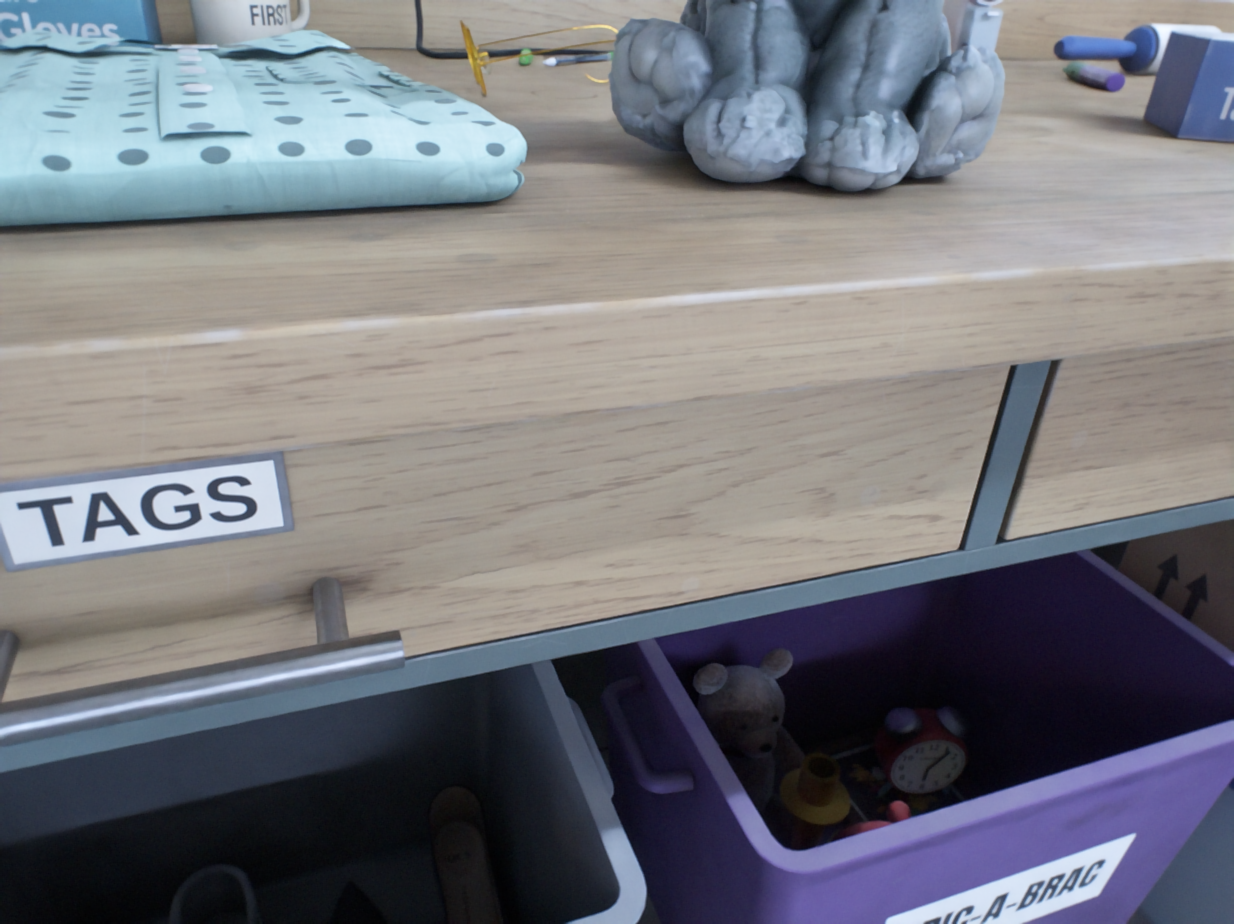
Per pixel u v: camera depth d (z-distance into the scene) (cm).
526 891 84.0
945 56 41.5
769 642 106.2
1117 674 90.7
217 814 89.6
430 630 32.6
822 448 34.9
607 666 95.7
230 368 22.3
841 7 38.7
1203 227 36.2
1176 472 43.5
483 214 33.1
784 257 29.7
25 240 27.7
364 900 90.7
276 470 27.5
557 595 33.9
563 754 68.3
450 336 23.9
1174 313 33.0
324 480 28.3
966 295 29.2
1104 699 92.4
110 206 28.6
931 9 37.7
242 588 29.2
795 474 35.0
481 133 33.1
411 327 23.4
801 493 35.6
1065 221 36.1
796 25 38.8
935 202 38.2
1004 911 77.2
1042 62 114.9
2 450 21.4
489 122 34.2
